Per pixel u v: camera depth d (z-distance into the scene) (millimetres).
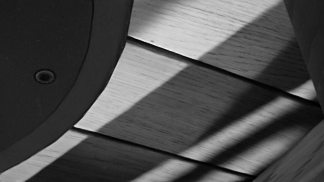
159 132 692
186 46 595
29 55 226
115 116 664
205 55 607
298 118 695
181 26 575
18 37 219
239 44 599
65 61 230
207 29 581
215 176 768
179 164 742
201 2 556
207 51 603
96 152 710
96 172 739
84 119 664
